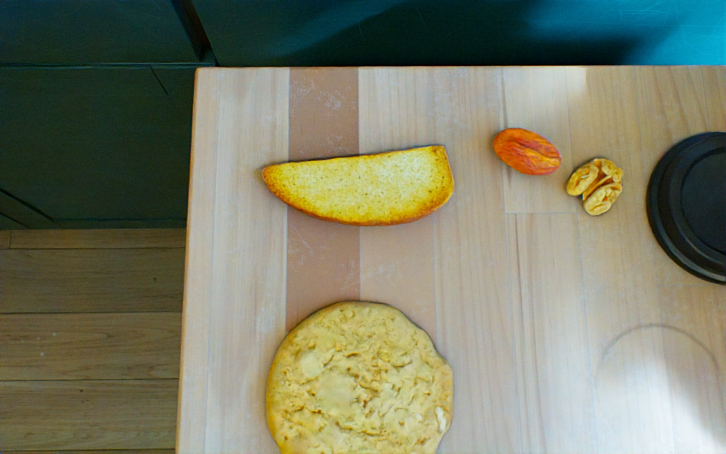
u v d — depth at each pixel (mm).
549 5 543
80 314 1302
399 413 366
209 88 420
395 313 382
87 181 972
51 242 1334
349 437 362
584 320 390
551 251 399
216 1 533
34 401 1265
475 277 395
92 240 1336
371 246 398
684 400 380
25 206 1081
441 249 398
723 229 392
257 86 421
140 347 1289
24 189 1006
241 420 375
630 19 565
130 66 631
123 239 1337
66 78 649
